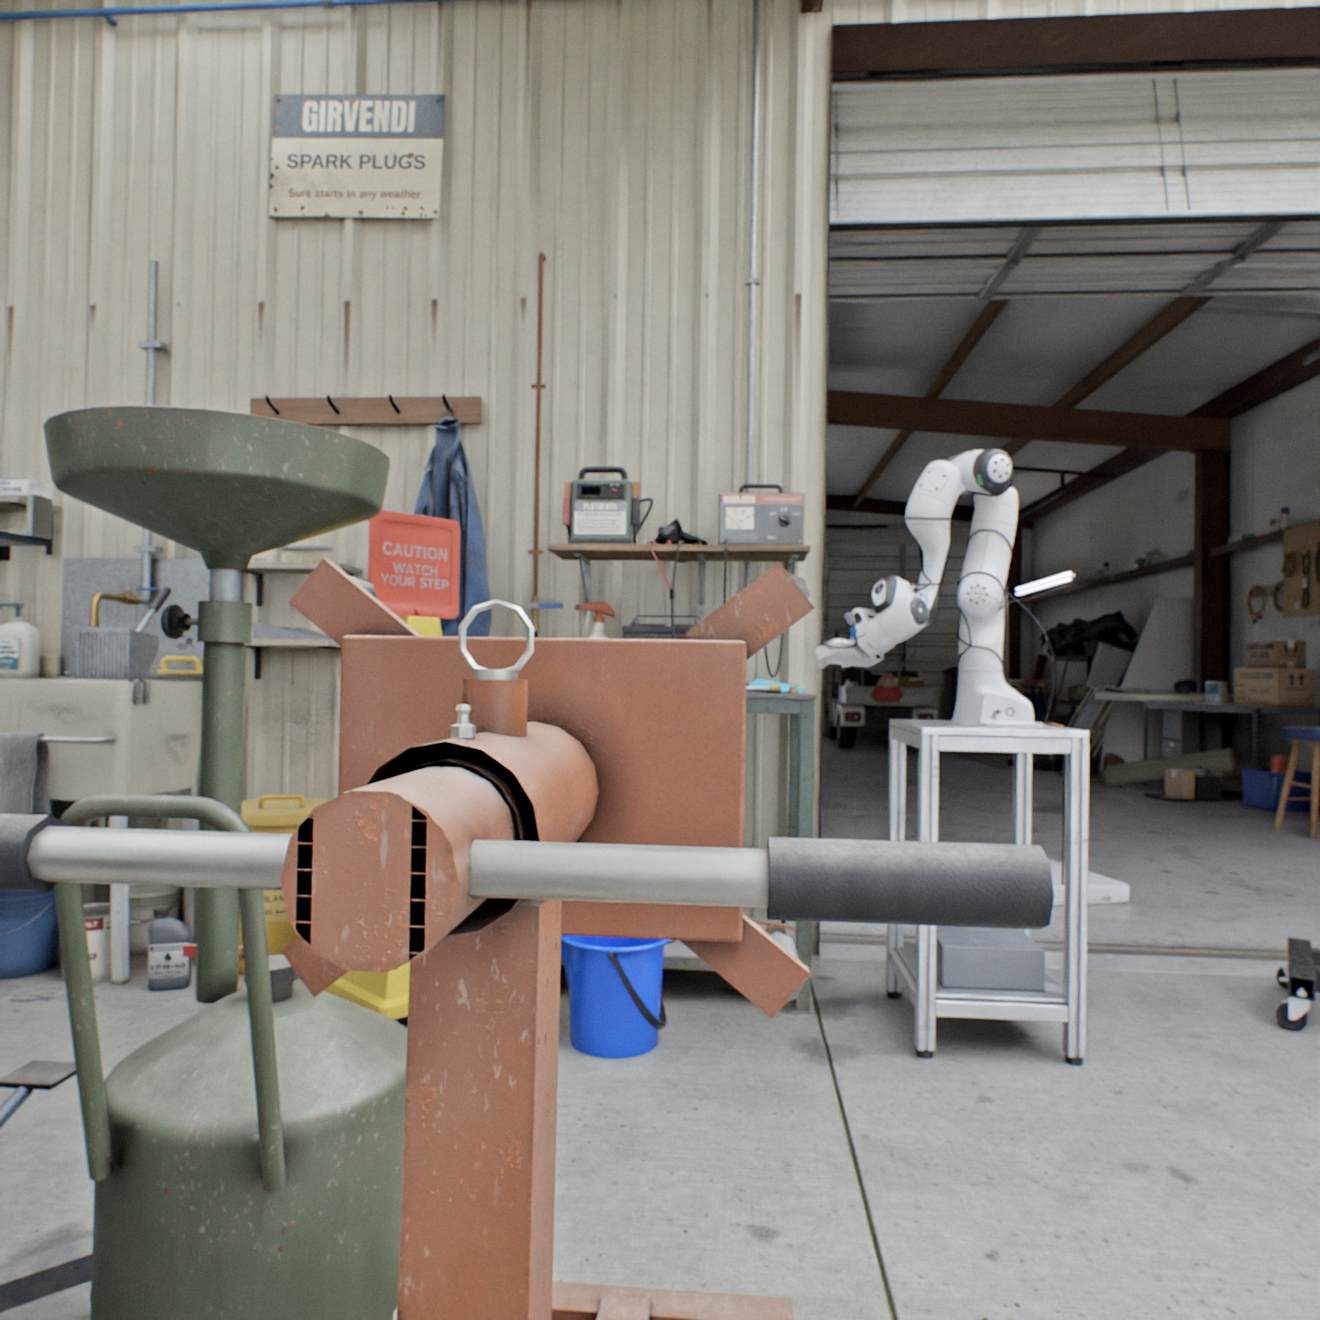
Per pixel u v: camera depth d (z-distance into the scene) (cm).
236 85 329.0
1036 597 1423.0
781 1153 180.2
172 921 266.8
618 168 315.4
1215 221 328.3
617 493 291.5
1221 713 860.4
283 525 113.2
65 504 331.8
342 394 322.1
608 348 315.0
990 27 310.2
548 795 41.5
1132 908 380.2
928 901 30.5
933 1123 193.4
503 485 319.5
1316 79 337.3
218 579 116.1
